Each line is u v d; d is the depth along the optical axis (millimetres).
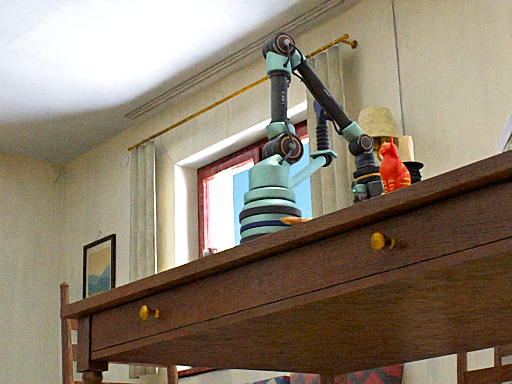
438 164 4354
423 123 4460
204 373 5368
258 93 5408
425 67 4507
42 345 6502
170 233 5829
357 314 2057
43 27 5036
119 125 6321
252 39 5249
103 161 6552
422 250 1728
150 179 5906
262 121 5346
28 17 4931
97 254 6387
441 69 4432
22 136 6430
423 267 1722
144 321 2340
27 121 6197
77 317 2568
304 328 2187
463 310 2060
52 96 5851
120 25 5049
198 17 5000
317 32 5121
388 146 1859
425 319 2141
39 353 6475
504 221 1607
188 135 5854
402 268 1758
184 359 2541
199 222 5848
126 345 2383
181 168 5940
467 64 4323
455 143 4301
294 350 2473
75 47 5260
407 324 2190
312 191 4788
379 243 1759
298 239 1927
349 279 1851
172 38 5207
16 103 5925
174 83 5740
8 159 6703
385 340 2382
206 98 5773
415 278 1759
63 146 6624
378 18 4793
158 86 5771
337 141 4716
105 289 6244
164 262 5825
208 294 2170
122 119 6228
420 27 4572
